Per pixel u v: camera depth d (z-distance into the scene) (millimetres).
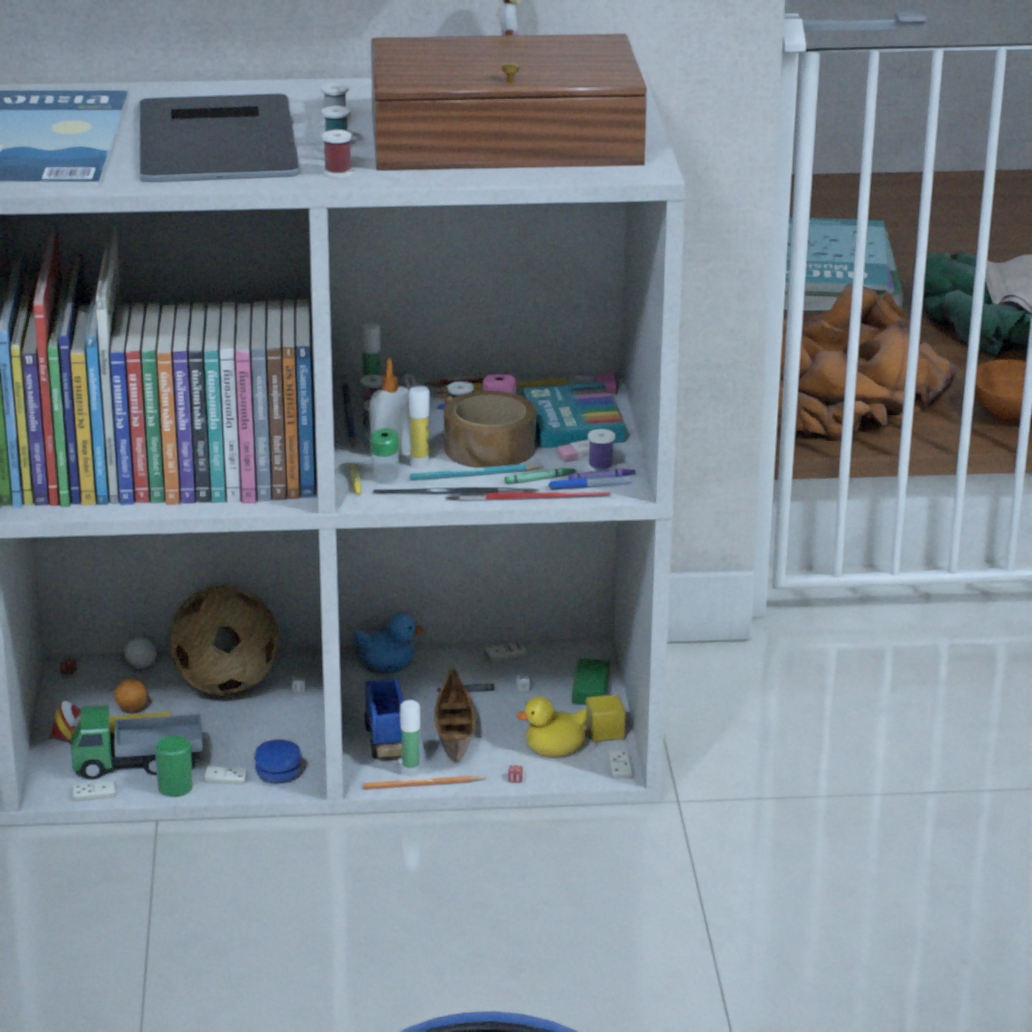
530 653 3366
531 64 2817
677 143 3124
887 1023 2750
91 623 3337
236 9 3011
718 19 3058
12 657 3024
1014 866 2996
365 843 3027
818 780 3148
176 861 2994
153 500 2917
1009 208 4306
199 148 2812
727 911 2918
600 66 2812
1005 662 3389
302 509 2908
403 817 3074
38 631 3299
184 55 3031
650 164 2802
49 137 2842
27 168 2759
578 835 3044
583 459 3020
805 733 3238
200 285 3138
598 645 3384
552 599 3370
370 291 3158
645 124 2777
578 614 3383
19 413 2860
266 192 2723
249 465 2898
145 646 3306
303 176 2764
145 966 2825
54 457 2883
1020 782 3147
